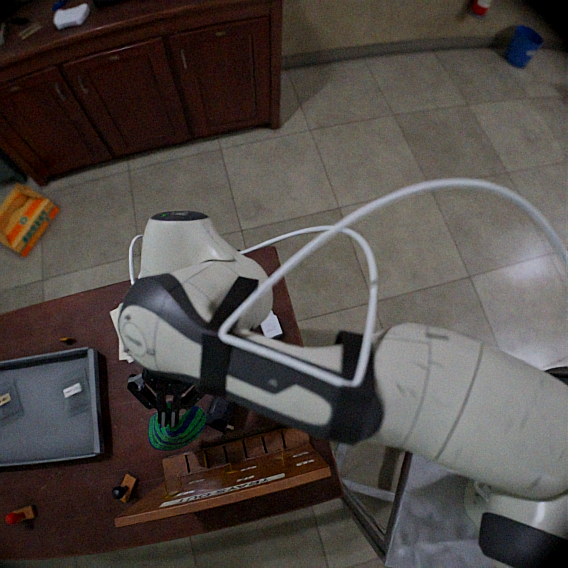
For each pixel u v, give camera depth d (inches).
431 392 9.51
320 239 9.14
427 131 85.70
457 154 83.57
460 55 95.10
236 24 56.92
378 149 83.87
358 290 73.04
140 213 78.98
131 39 54.79
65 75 57.35
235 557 58.23
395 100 88.86
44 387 32.23
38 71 54.41
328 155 83.34
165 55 59.10
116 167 82.96
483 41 94.34
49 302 34.99
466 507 27.92
